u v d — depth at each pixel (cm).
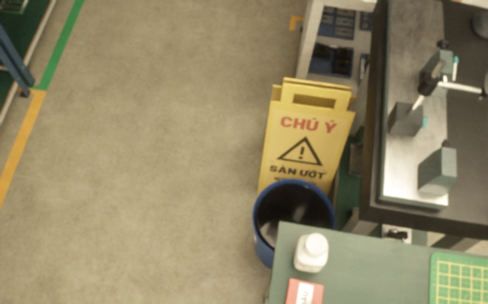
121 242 183.8
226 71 218.6
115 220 187.6
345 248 102.6
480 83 115.4
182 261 180.9
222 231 186.0
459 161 106.2
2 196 191.2
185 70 218.6
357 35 200.6
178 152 200.6
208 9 234.2
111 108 209.5
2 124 205.5
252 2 236.5
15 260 180.2
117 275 178.4
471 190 103.2
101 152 200.2
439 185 94.6
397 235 161.2
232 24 230.4
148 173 196.3
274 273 100.1
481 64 117.9
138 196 192.0
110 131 204.6
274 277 99.8
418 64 112.7
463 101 113.1
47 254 181.4
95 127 205.3
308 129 158.7
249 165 198.3
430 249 102.6
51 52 222.2
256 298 175.3
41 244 183.1
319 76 191.4
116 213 188.8
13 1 216.9
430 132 104.8
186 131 205.0
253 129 205.7
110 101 211.0
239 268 179.9
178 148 201.4
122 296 175.1
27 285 176.2
